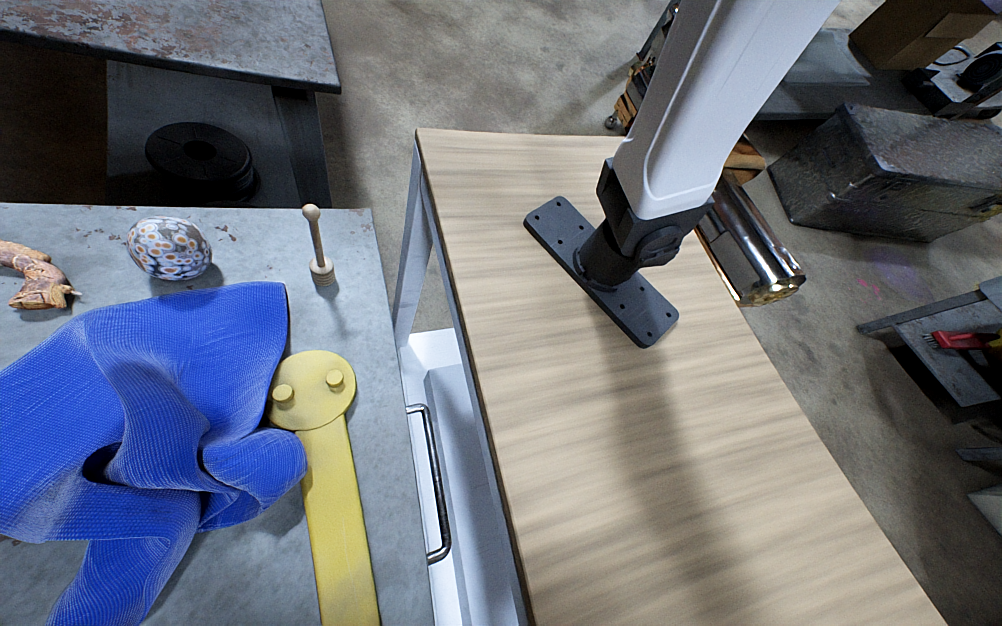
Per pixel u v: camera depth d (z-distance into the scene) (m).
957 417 1.733
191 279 0.365
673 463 0.379
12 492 0.284
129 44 0.383
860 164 1.831
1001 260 2.326
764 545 0.370
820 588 0.369
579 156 0.542
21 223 0.354
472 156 0.484
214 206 0.914
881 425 1.613
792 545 0.378
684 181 0.284
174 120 1.095
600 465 0.357
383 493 0.332
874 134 1.866
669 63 0.231
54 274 0.331
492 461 0.356
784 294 1.285
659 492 0.363
